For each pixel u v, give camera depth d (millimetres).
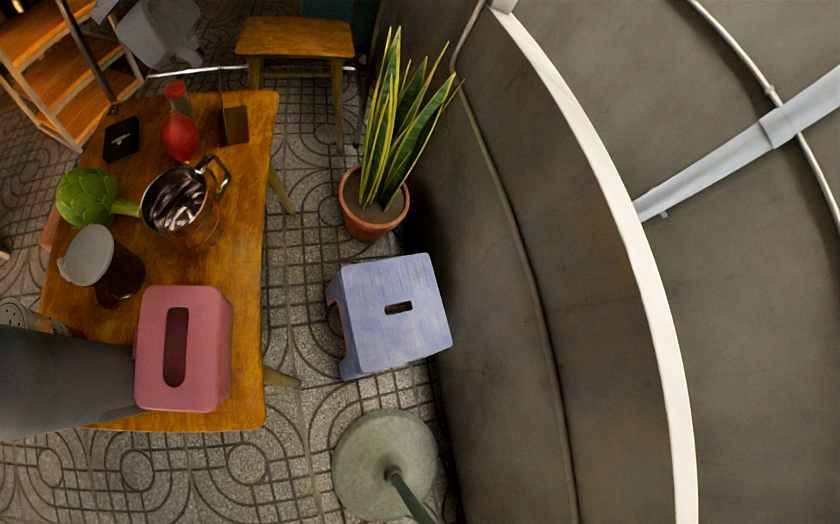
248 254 361
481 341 635
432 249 861
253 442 644
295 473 653
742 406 465
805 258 305
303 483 649
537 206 434
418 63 809
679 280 724
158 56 198
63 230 250
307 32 676
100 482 410
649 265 299
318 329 823
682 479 202
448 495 763
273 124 446
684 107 607
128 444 493
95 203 234
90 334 236
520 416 503
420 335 590
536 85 387
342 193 806
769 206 400
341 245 942
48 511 279
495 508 580
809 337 286
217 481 565
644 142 792
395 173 701
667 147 706
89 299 248
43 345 106
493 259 570
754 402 427
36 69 430
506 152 490
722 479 470
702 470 552
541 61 409
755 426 408
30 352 91
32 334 101
